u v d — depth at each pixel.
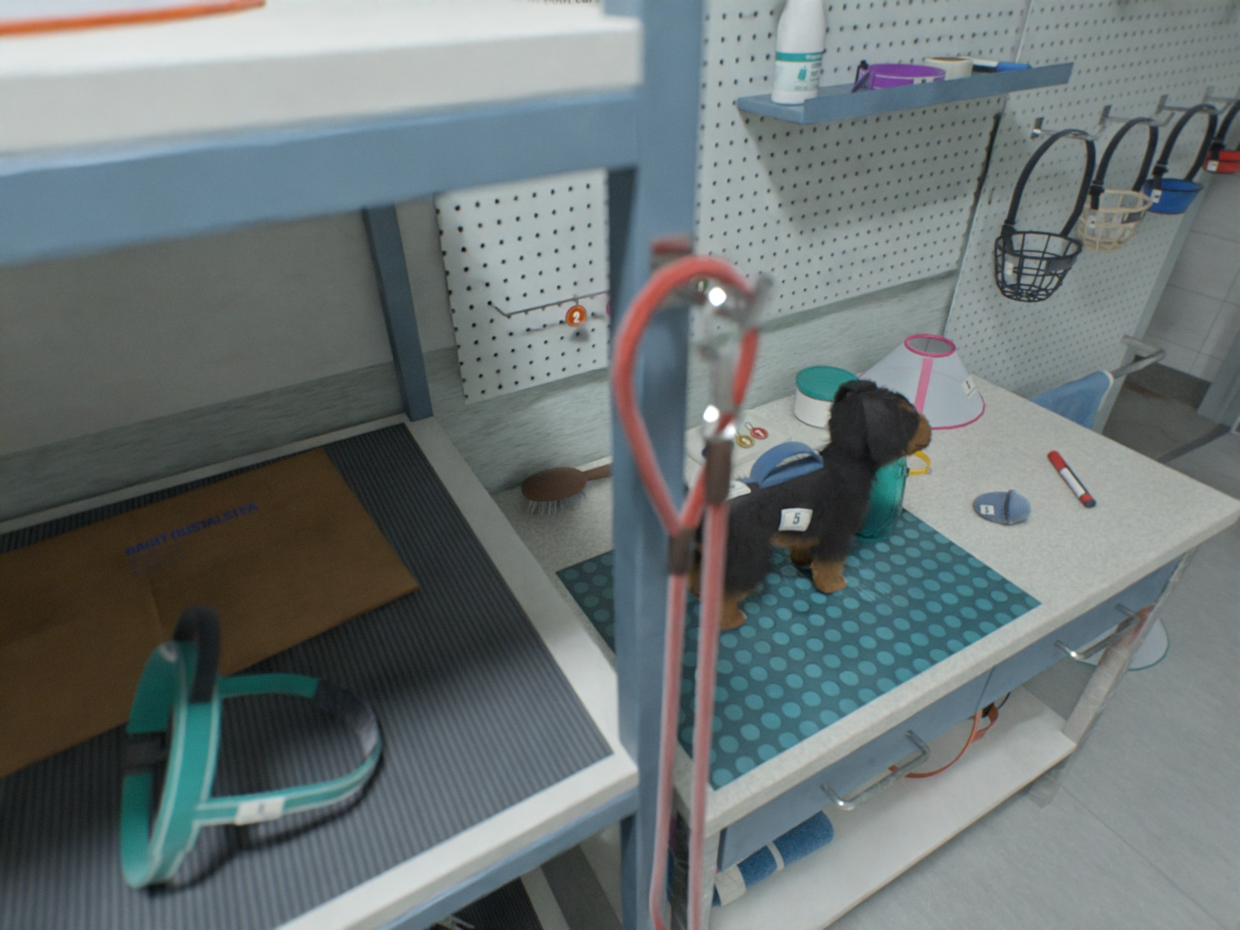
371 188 0.256
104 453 0.842
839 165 1.134
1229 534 2.218
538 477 1.090
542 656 0.638
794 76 0.911
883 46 1.064
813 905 1.182
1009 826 1.506
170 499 0.826
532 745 0.567
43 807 0.535
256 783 0.546
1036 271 1.433
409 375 0.929
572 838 0.549
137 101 0.216
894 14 1.046
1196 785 1.571
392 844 0.507
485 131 0.265
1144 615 1.213
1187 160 1.608
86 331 0.774
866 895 1.201
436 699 0.603
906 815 1.300
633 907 0.688
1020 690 1.509
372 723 0.562
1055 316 1.661
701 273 0.317
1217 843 1.471
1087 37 1.263
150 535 0.776
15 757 0.564
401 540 0.767
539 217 0.934
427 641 0.654
